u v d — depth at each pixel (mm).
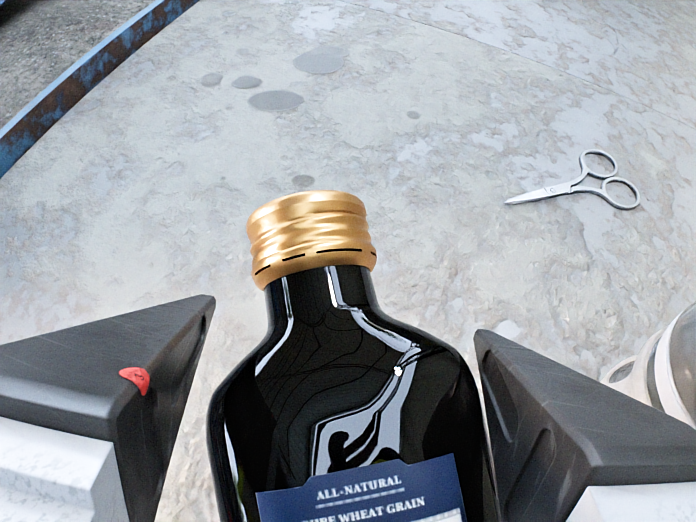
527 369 93
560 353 257
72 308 253
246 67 373
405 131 342
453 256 287
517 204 312
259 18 414
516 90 379
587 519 59
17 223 281
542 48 420
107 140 323
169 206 294
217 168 313
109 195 297
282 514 89
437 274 280
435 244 291
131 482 64
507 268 285
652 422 72
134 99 347
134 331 84
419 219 300
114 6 1859
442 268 282
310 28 408
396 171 320
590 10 478
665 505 58
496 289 276
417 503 90
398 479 91
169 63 373
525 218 306
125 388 62
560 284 281
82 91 343
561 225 305
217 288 266
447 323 263
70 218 285
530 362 98
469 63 394
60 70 1607
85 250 274
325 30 408
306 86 363
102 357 70
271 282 113
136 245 278
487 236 296
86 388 60
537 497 74
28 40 1723
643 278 287
